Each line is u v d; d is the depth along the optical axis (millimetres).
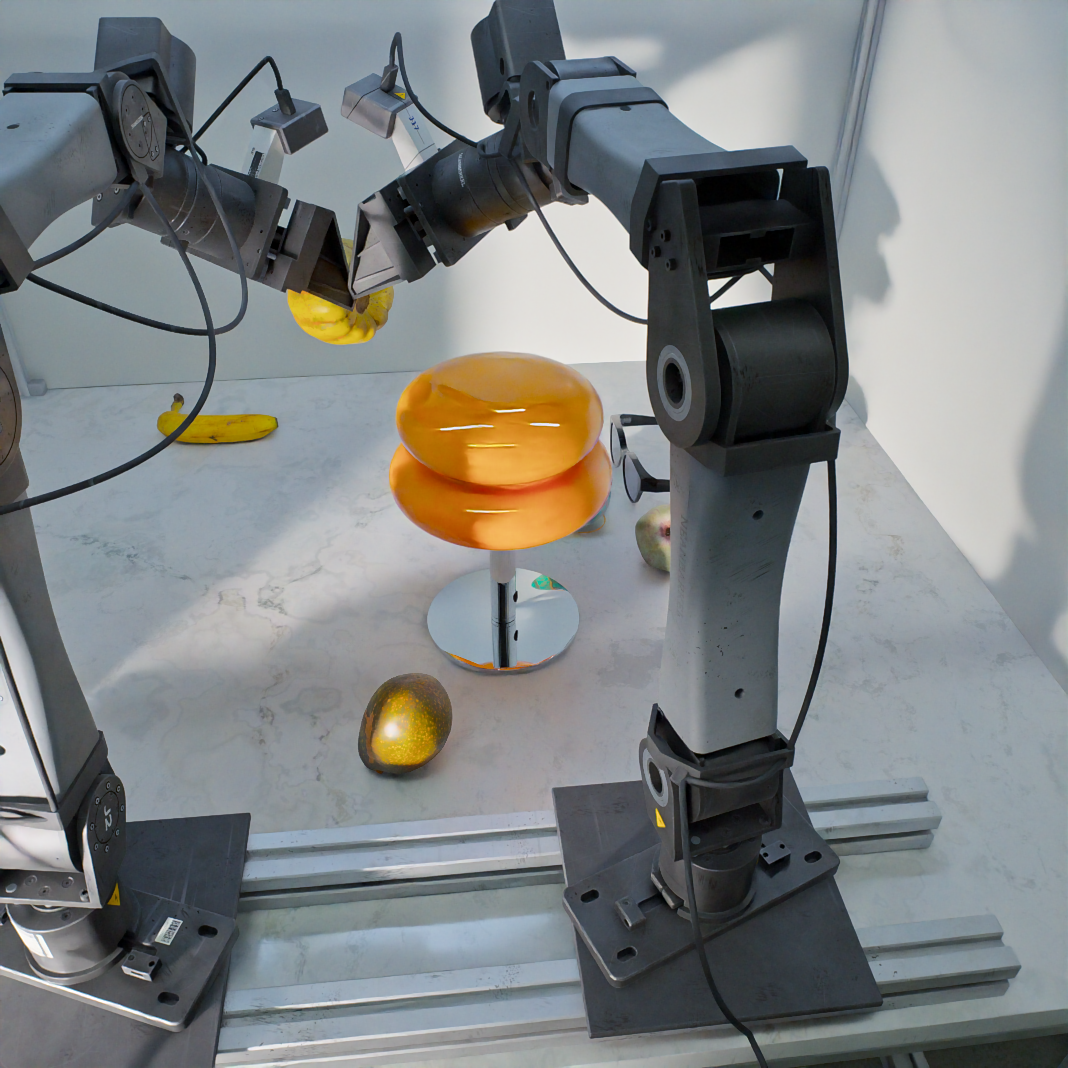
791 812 702
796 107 1209
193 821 706
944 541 1058
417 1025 593
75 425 1255
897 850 741
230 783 791
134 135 586
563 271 1310
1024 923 690
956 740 829
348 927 688
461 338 1355
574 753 818
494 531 762
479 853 692
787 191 462
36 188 488
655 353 475
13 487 470
